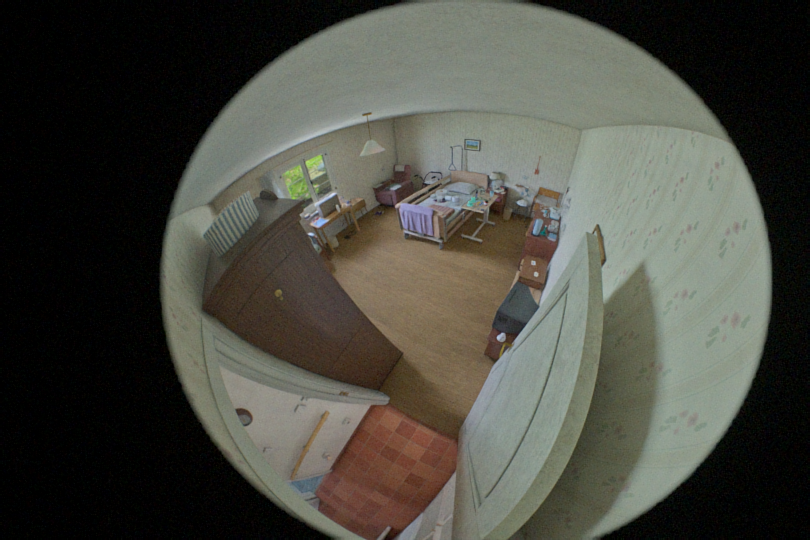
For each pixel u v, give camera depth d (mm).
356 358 1229
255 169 1219
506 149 3198
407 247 3396
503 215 4044
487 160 3575
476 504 159
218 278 230
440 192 3610
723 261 91
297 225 548
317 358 843
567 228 1987
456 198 3445
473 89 609
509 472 193
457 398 1807
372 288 2760
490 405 834
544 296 2021
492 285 2862
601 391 362
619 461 130
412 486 998
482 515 107
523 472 162
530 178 3509
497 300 2687
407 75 302
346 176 3234
